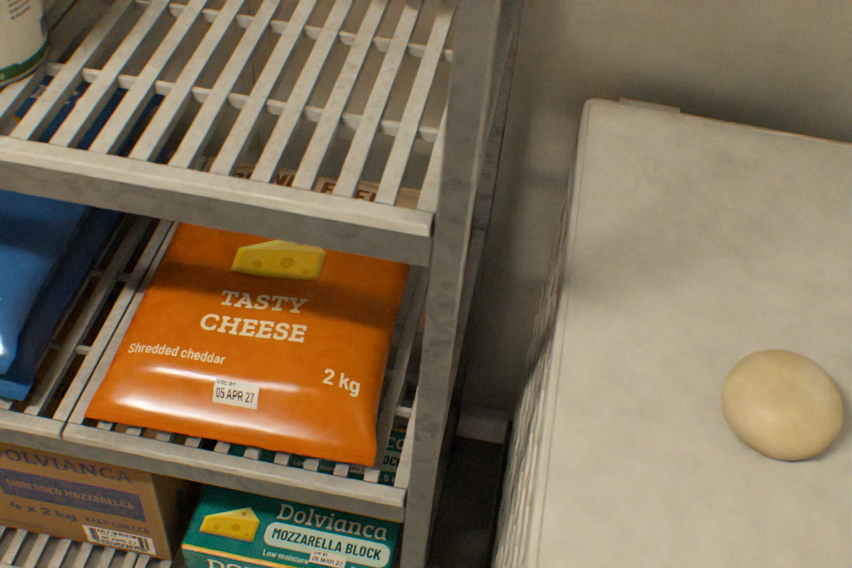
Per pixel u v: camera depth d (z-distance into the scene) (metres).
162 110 0.773
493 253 1.421
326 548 1.263
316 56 0.842
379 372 1.030
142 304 1.056
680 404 0.820
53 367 1.059
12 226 1.011
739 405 0.780
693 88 1.170
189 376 0.994
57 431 1.005
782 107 1.167
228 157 0.742
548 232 1.374
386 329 1.067
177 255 1.096
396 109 1.267
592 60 1.167
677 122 1.092
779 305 0.910
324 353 1.009
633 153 1.047
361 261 1.106
